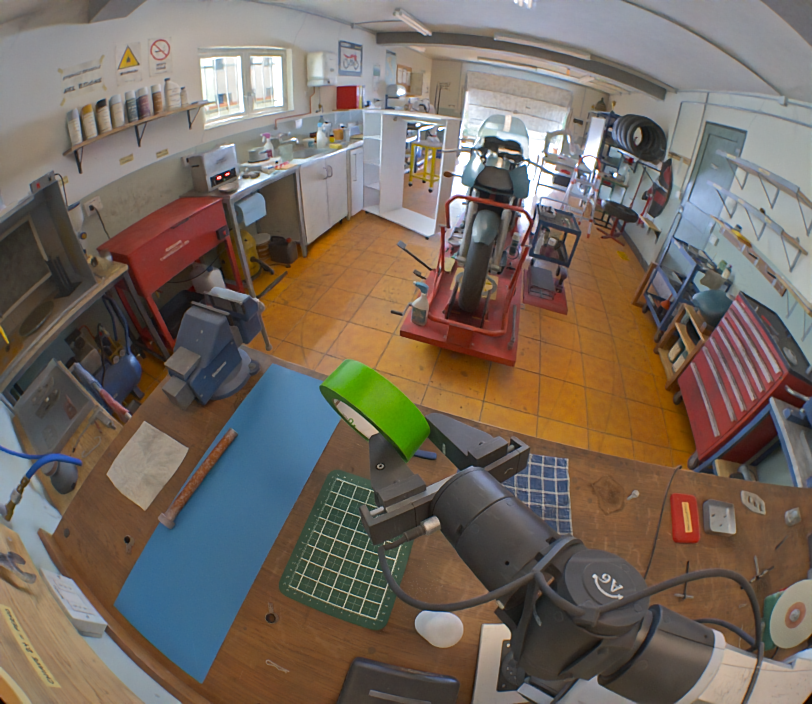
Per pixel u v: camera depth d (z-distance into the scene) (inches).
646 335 90.75
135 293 48.99
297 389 25.52
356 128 139.36
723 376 48.38
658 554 15.22
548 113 233.90
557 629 4.05
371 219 139.12
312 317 86.72
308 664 11.13
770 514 14.25
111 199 50.11
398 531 8.08
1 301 24.97
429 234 123.17
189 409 22.93
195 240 61.74
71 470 20.08
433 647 12.50
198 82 57.80
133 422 21.03
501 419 65.76
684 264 93.45
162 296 76.34
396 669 10.53
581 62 106.43
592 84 174.21
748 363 39.75
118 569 12.16
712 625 9.23
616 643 3.19
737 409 41.20
